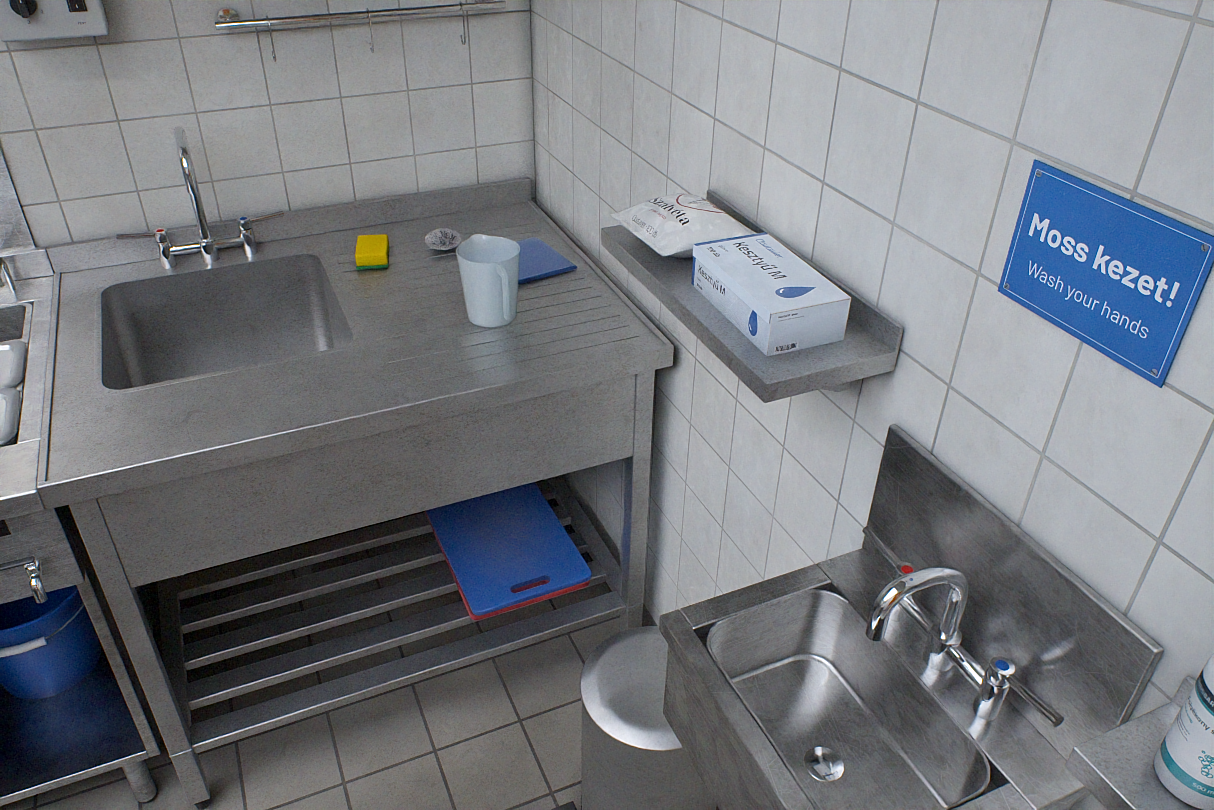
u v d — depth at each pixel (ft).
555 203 7.457
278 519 5.433
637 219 4.712
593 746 5.686
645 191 5.895
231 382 5.466
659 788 5.584
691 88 5.084
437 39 6.859
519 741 6.918
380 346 5.826
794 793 3.402
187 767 6.136
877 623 3.523
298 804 6.475
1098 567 3.243
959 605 3.691
